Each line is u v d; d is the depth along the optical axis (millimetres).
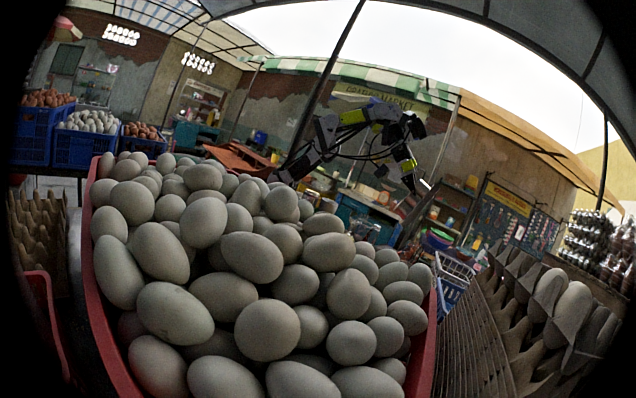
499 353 103
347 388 100
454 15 805
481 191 3121
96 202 130
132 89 3145
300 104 4893
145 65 3124
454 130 3368
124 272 88
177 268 124
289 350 111
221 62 5122
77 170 433
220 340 116
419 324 187
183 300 98
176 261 125
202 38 3523
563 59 398
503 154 2914
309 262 204
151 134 775
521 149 2709
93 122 489
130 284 89
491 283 239
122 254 94
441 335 280
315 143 606
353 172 4294
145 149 787
